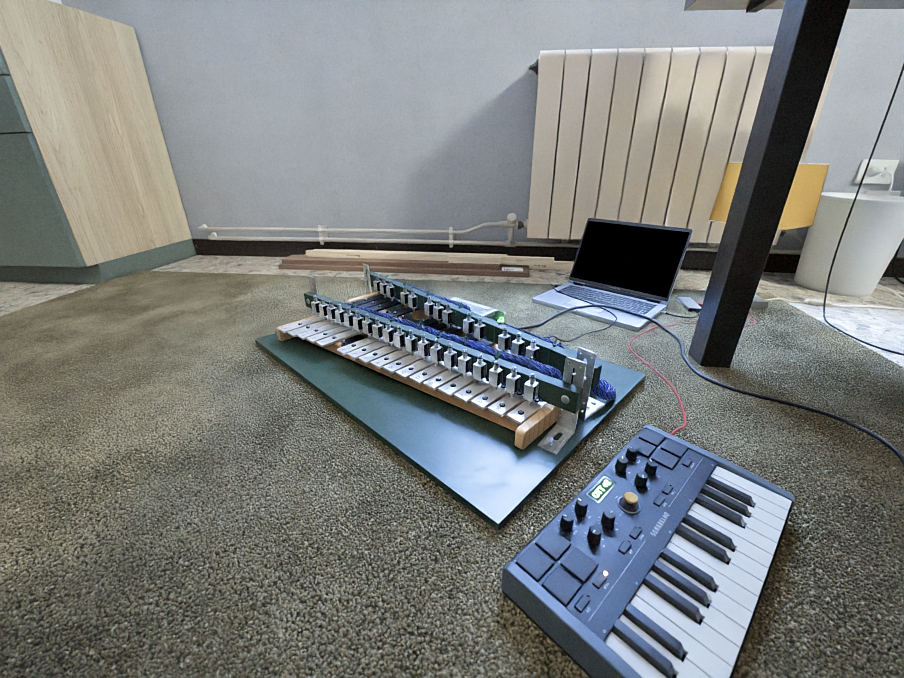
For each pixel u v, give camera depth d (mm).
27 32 1081
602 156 1283
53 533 437
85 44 1242
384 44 1333
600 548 378
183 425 623
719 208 1052
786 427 605
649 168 1278
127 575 395
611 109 1221
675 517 410
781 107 581
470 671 318
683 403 667
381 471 528
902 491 483
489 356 626
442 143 1447
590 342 894
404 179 1523
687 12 1180
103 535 437
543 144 1292
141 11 1386
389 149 1482
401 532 444
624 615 326
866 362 791
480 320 708
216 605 368
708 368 778
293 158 1547
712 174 1258
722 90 1156
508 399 597
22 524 446
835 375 749
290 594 378
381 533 442
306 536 438
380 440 580
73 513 463
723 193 1036
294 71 1409
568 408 546
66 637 339
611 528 399
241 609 366
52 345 892
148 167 1509
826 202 1188
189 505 478
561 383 550
